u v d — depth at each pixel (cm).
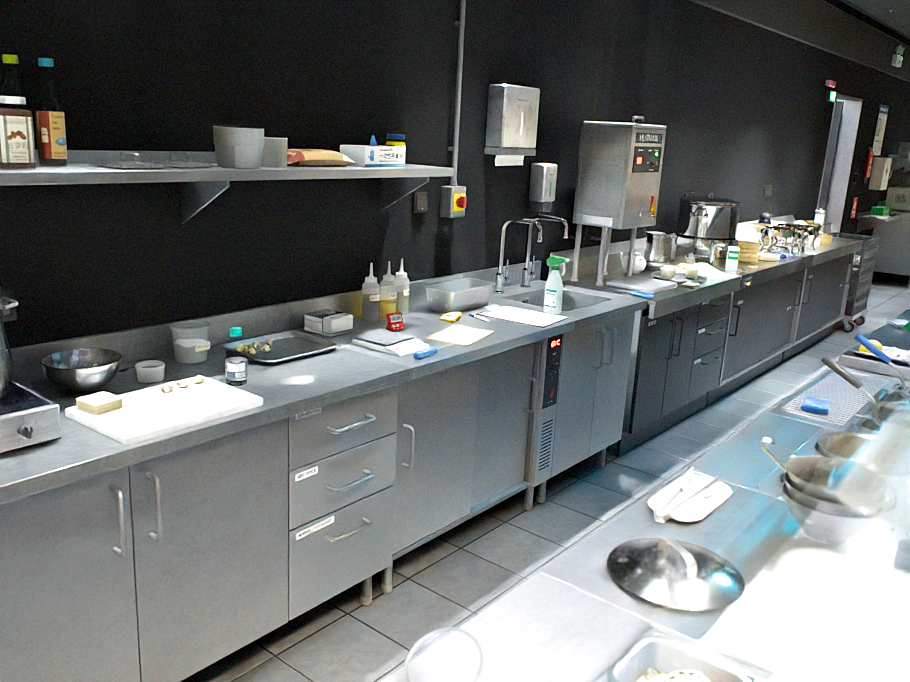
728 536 155.7
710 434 455.0
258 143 235.0
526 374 325.7
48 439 180.2
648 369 406.2
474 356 278.2
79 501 179.7
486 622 124.5
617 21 425.2
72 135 218.3
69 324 228.3
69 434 187.4
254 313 275.8
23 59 205.0
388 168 276.7
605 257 449.4
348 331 288.8
